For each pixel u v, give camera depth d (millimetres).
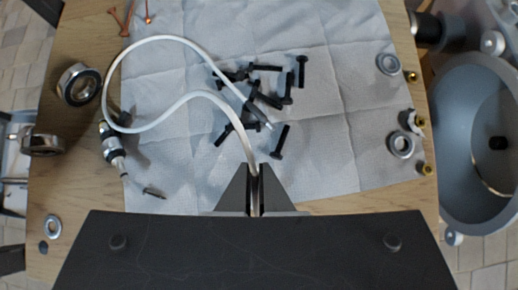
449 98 411
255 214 161
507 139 326
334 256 73
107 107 253
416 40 429
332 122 234
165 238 78
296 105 239
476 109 397
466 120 416
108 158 223
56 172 243
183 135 239
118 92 255
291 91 242
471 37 391
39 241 229
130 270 69
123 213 86
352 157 227
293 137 234
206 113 243
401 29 250
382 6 257
